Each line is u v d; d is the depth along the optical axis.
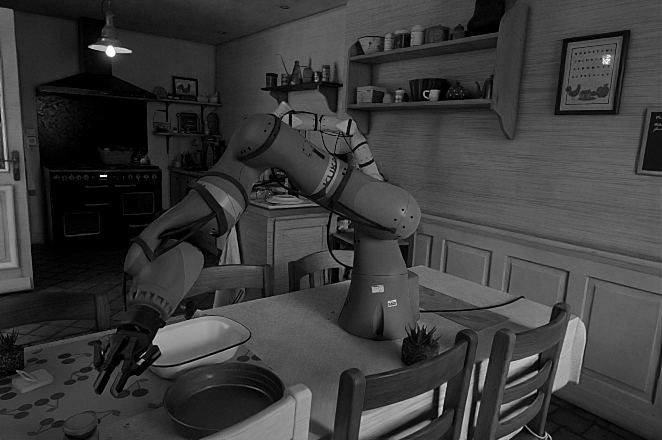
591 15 2.199
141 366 0.860
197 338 1.197
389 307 1.291
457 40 2.543
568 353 1.537
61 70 4.886
